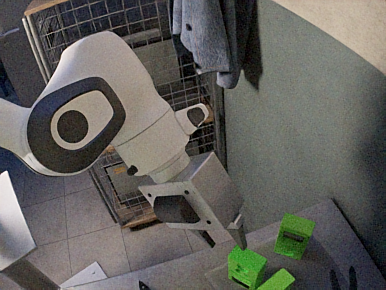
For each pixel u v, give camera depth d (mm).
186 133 381
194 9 659
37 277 870
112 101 310
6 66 1451
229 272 487
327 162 610
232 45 739
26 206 1762
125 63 333
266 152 938
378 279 458
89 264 1457
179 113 382
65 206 1748
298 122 689
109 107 307
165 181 382
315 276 490
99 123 298
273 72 733
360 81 438
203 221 385
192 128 395
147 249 1510
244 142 1118
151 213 1555
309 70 577
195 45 719
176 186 369
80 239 1573
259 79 827
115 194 1664
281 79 705
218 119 1249
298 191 788
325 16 465
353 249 516
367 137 460
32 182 1913
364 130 464
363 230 526
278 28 636
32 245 642
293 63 628
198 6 651
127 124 338
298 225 466
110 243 1548
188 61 1604
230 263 456
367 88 426
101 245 1541
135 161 358
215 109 1212
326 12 458
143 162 356
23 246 639
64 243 1556
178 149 363
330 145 582
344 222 563
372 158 460
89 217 1680
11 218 703
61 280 1386
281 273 411
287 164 813
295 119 699
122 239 1563
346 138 522
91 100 295
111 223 1642
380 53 372
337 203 607
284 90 708
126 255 1490
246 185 1250
